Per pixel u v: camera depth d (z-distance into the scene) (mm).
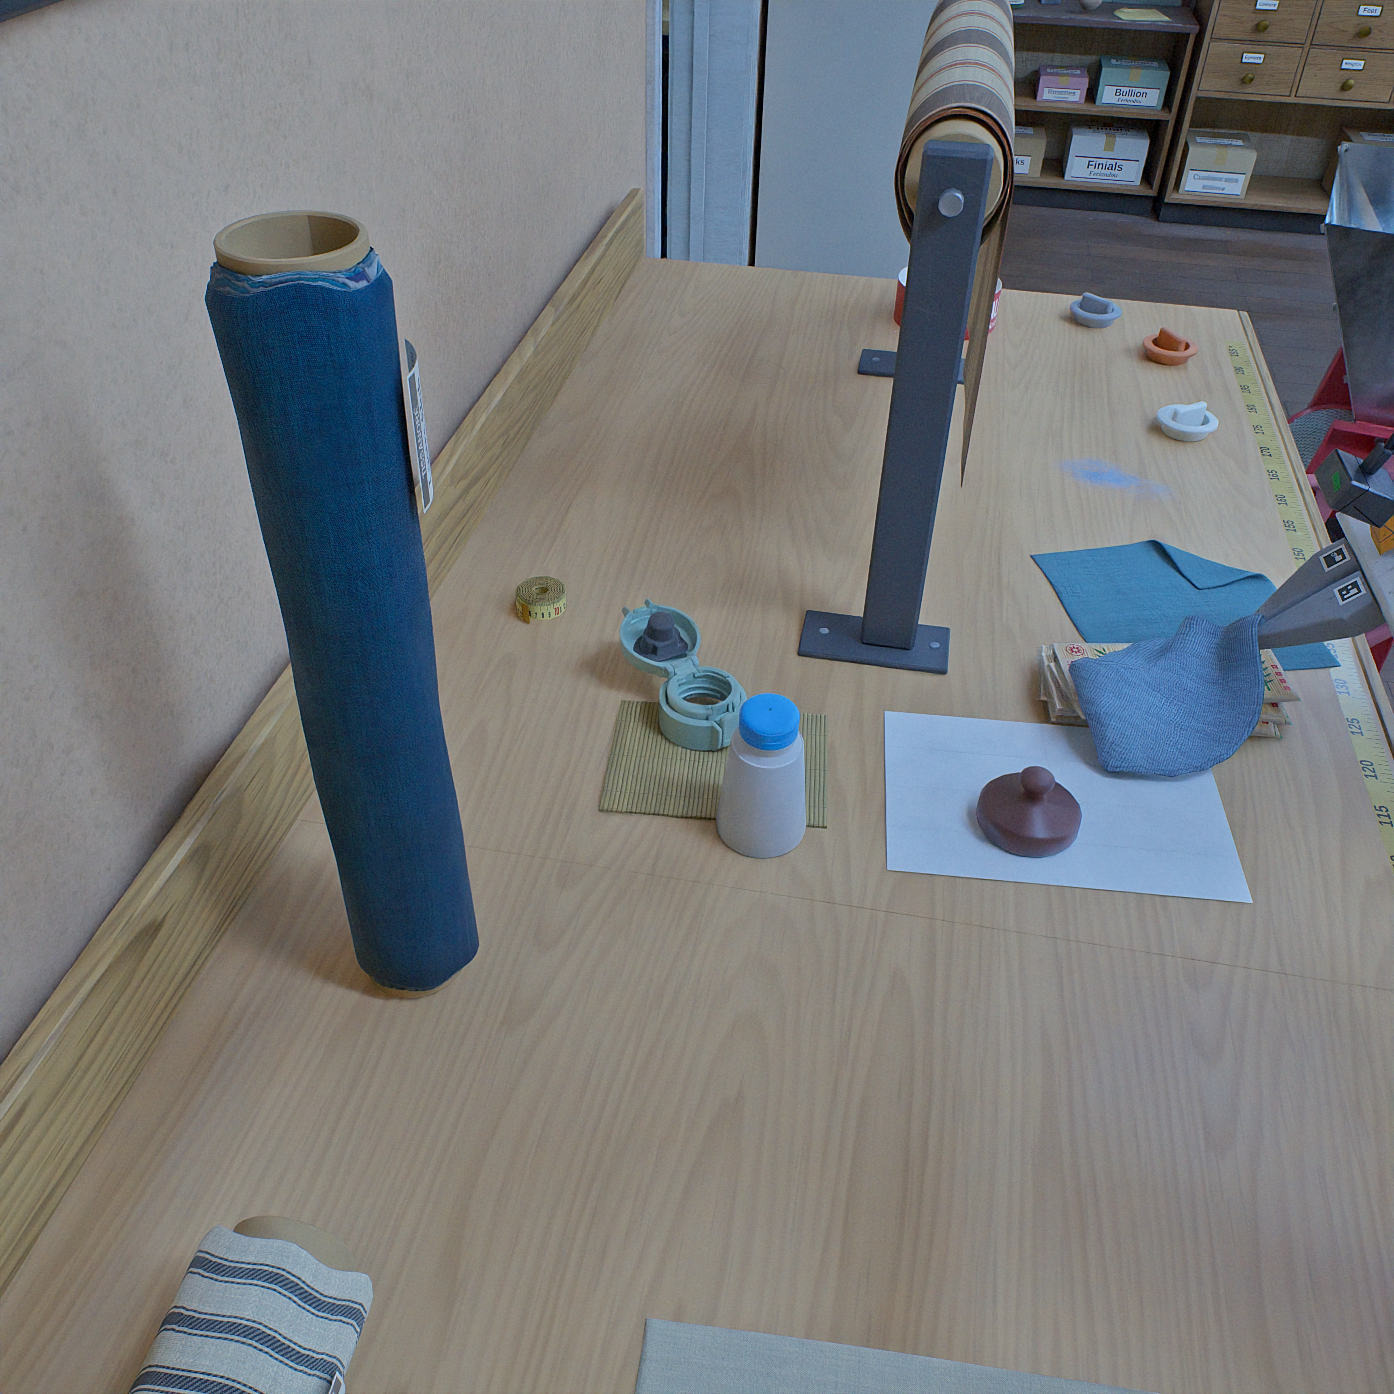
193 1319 543
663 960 798
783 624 1078
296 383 511
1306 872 867
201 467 774
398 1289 635
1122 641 1066
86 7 616
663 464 1286
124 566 710
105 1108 695
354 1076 729
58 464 642
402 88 984
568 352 1415
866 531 1195
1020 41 4578
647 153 1822
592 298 1486
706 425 1353
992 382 1447
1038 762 947
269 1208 667
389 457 554
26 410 613
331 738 636
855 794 918
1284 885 858
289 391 513
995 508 1232
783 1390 601
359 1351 612
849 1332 623
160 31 676
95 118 634
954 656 1048
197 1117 707
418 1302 631
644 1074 734
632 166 1754
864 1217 669
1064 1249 658
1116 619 1091
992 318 1541
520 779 924
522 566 1138
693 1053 746
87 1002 664
